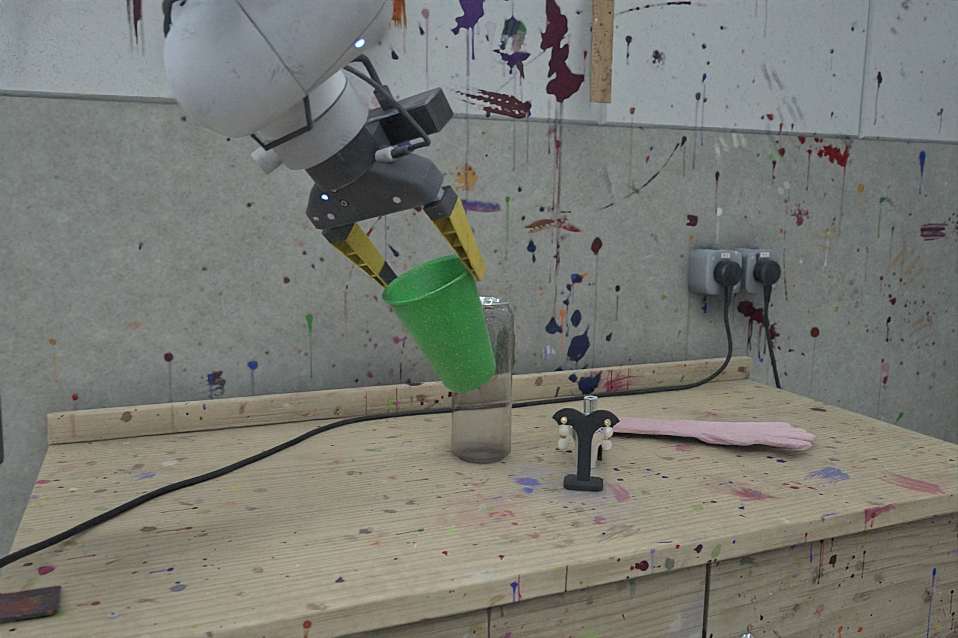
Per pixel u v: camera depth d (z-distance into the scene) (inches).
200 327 38.18
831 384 54.58
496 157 42.68
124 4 34.93
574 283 45.67
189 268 37.59
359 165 23.23
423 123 24.35
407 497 29.64
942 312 57.77
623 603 26.08
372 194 24.01
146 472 31.84
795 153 50.40
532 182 43.71
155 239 36.83
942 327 58.00
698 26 46.30
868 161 52.85
